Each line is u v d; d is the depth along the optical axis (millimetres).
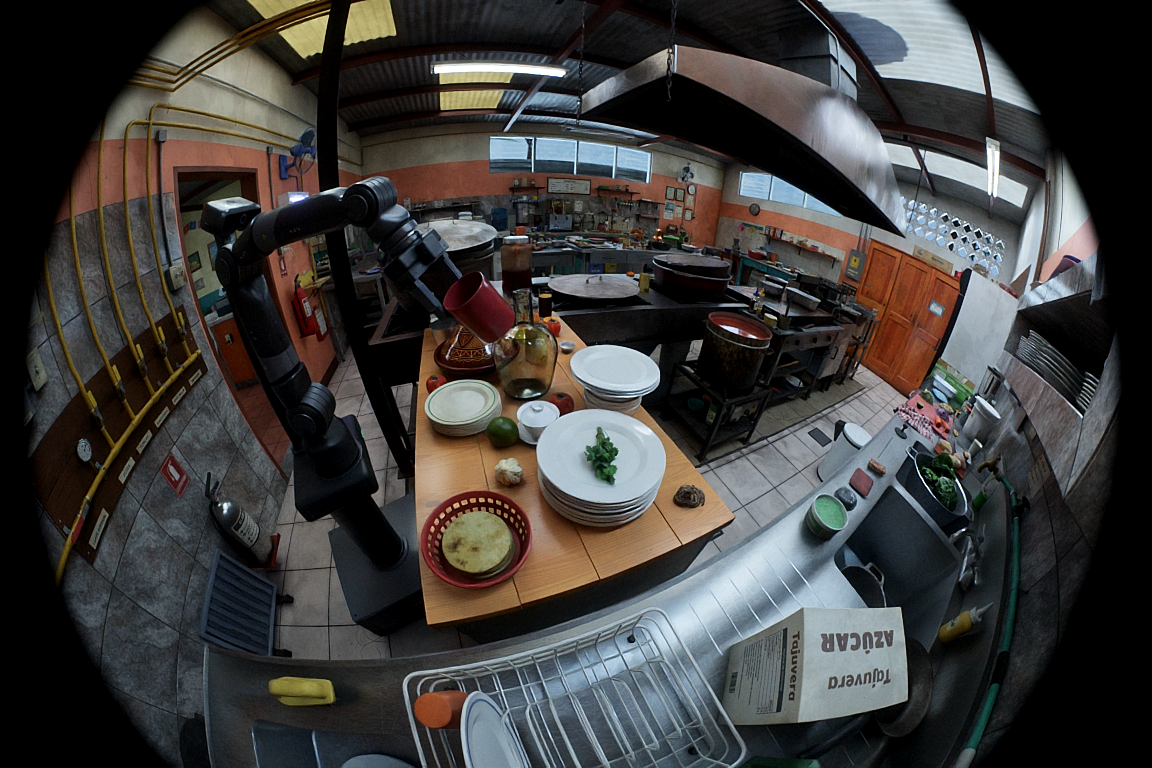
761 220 5039
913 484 627
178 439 585
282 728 158
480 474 646
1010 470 305
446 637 990
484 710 220
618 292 1717
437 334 1073
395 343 1307
